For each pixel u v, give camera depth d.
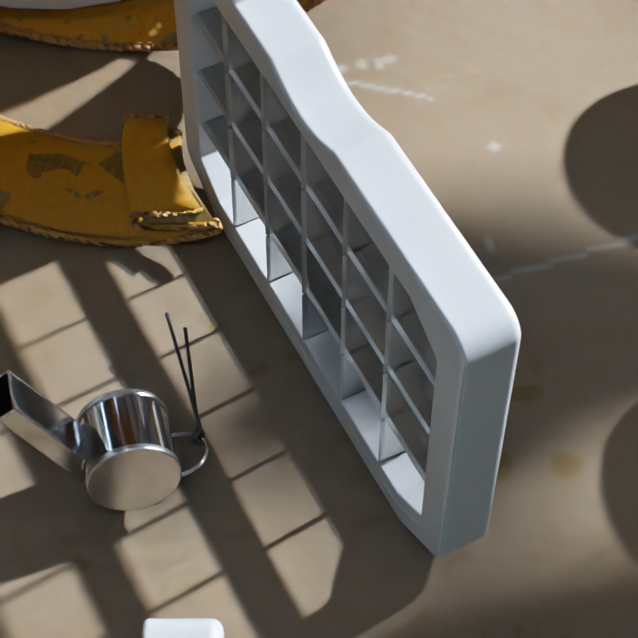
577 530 0.428
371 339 0.399
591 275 0.472
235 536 0.427
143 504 0.424
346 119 0.377
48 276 0.471
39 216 0.476
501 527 0.429
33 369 0.454
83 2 0.520
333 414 0.447
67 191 0.479
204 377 0.453
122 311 0.465
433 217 0.357
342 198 0.396
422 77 0.511
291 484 0.435
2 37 0.521
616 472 0.437
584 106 0.505
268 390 0.451
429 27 0.523
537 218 0.482
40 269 0.472
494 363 0.349
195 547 0.426
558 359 0.456
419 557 0.424
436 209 0.358
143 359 0.456
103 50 0.516
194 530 0.428
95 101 0.506
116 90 0.509
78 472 0.415
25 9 0.518
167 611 0.416
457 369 0.347
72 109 0.504
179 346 0.458
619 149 0.496
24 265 0.473
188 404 0.449
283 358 0.456
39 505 0.432
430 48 0.518
